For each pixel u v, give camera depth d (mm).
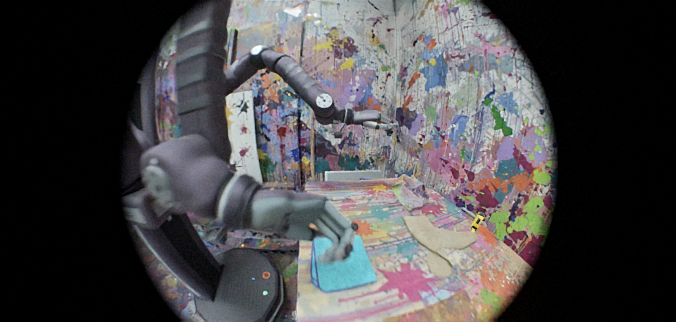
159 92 476
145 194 100
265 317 368
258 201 114
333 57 811
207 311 271
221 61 107
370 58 847
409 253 273
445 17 330
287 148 958
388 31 764
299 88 365
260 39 627
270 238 1141
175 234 292
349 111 438
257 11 537
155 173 55
